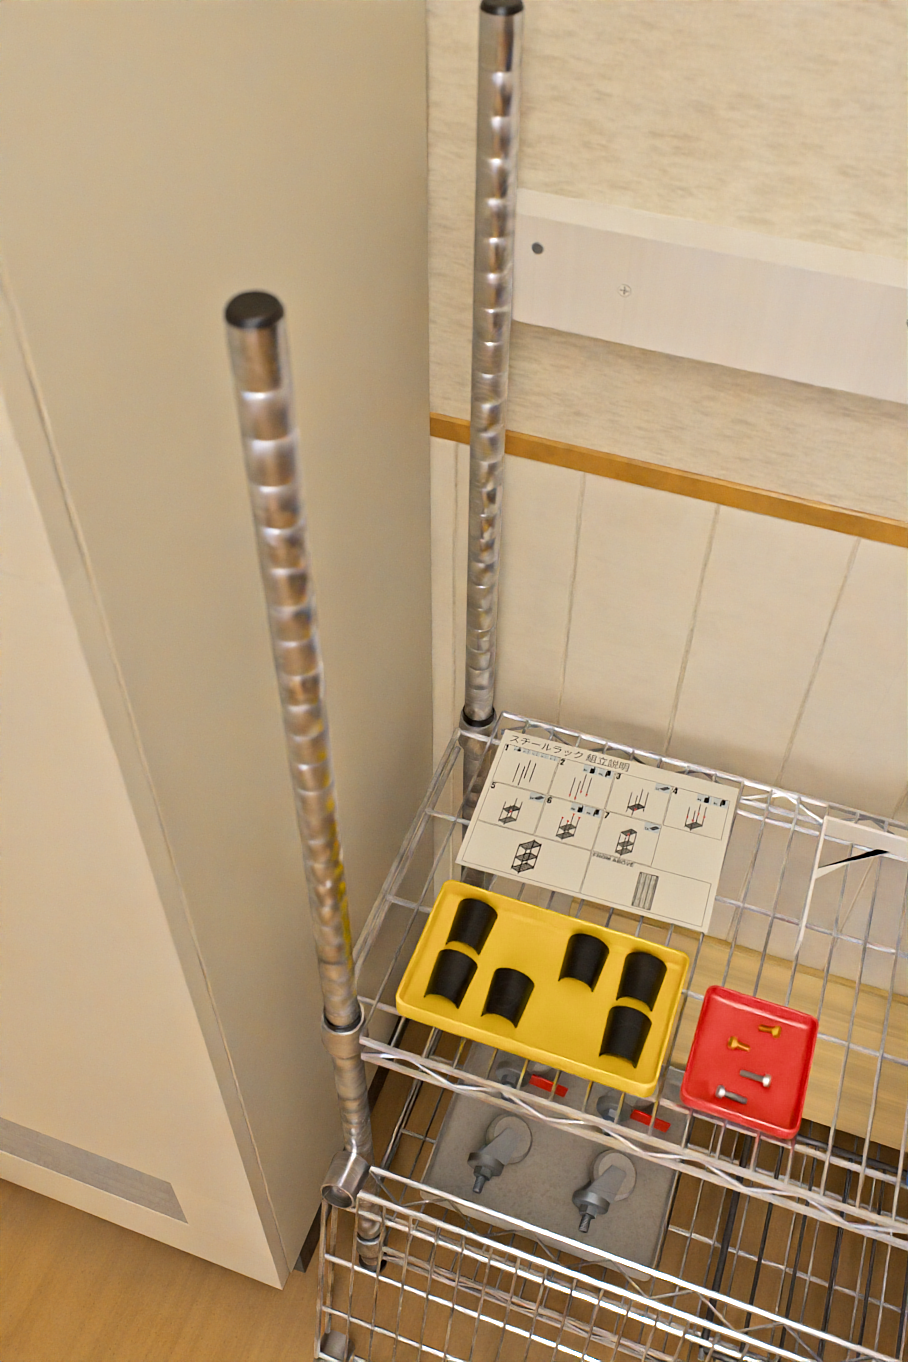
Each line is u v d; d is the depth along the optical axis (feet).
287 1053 3.634
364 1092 3.533
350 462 2.841
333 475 2.762
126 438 1.899
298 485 1.907
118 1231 4.734
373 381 2.844
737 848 4.203
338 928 2.839
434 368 3.227
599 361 3.044
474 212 2.875
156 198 1.804
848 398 2.887
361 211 2.522
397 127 2.584
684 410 3.061
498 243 2.650
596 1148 4.605
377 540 3.173
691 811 3.636
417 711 4.019
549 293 2.842
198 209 1.922
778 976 4.532
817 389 2.898
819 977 4.495
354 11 2.252
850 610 3.318
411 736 4.030
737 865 4.269
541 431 3.254
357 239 2.540
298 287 2.335
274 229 2.181
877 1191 4.846
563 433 3.234
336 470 2.771
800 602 3.356
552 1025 3.207
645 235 2.672
